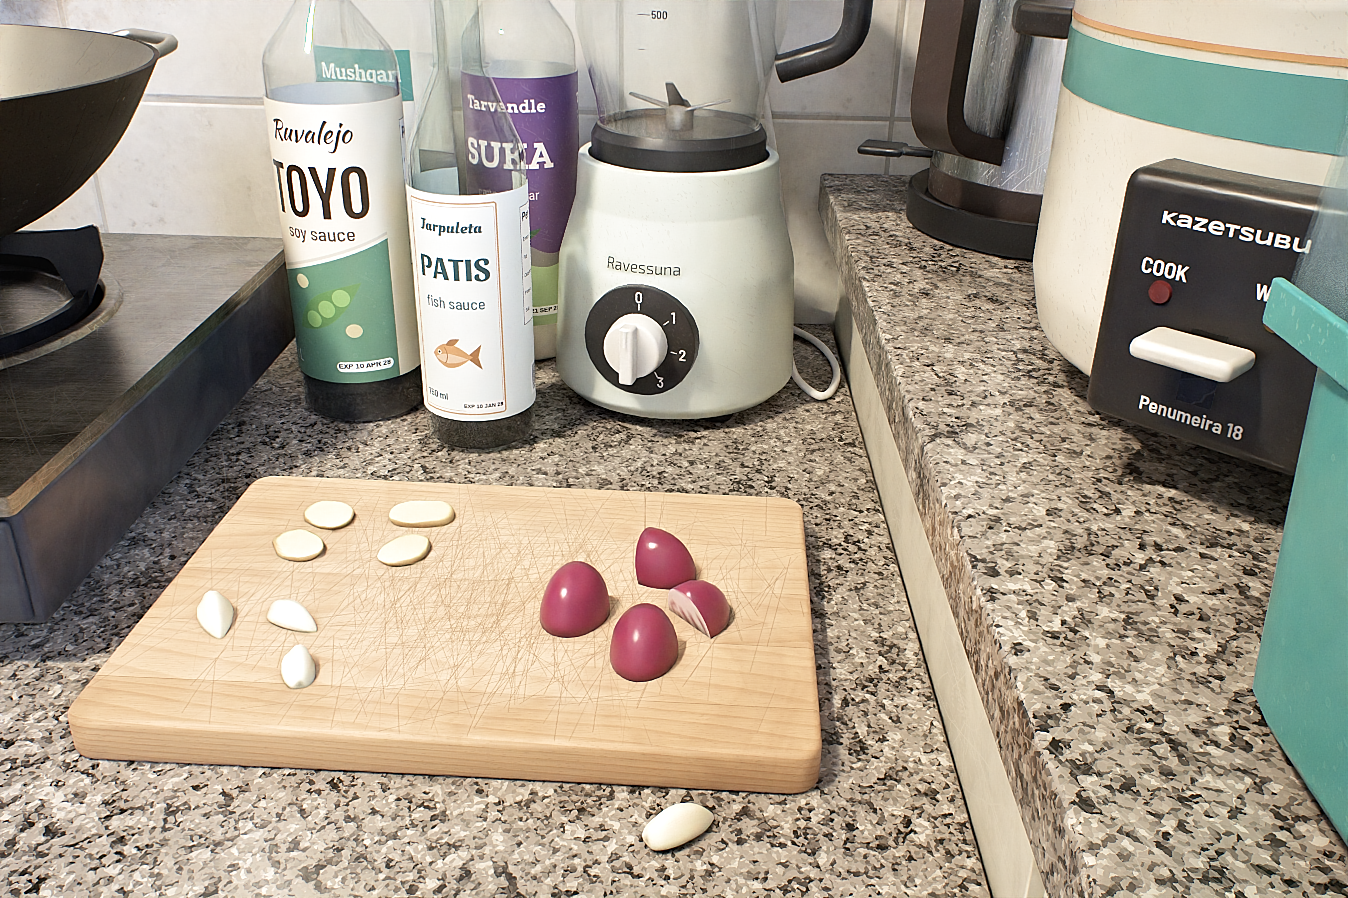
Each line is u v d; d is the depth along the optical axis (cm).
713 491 68.8
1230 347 38.5
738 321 73.4
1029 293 64.6
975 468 45.6
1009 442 47.8
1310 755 28.2
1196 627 36.3
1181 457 46.8
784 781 46.0
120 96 60.6
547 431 75.6
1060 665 34.4
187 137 89.4
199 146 89.7
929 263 69.2
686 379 73.9
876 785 47.1
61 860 42.9
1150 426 42.0
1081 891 27.7
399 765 46.8
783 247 75.5
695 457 72.7
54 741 48.6
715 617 52.3
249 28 85.9
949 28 63.8
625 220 71.7
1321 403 27.5
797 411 79.2
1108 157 44.0
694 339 71.9
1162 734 31.8
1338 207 35.8
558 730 46.6
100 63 72.5
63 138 57.9
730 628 53.0
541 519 61.5
